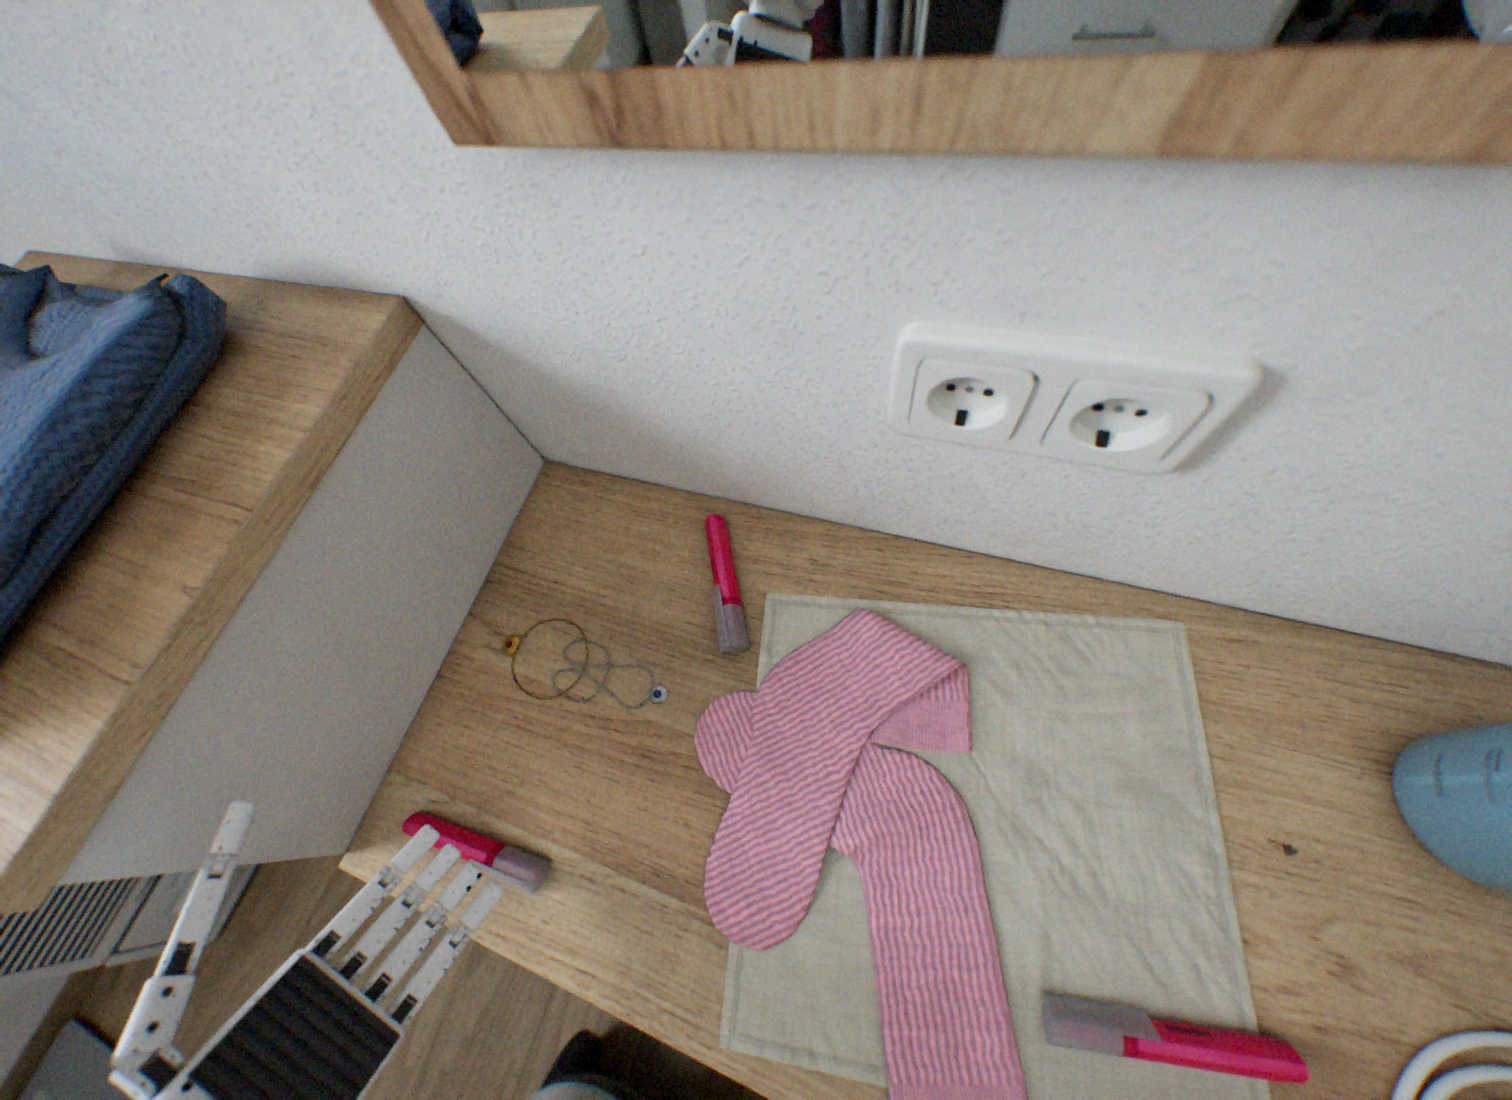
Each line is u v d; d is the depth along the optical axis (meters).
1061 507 0.365
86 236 0.463
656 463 0.502
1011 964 0.346
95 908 0.978
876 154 0.205
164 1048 0.261
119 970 1.218
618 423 0.457
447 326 0.408
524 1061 1.014
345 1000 0.306
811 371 0.324
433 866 0.373
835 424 0.363
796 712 0.422
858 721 0.411
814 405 0.352
